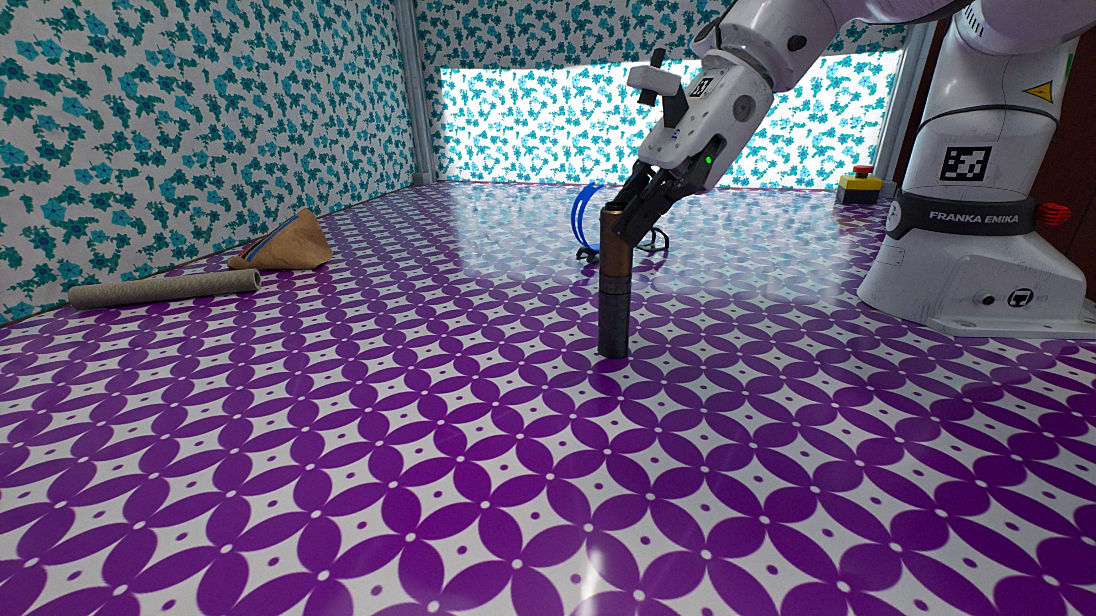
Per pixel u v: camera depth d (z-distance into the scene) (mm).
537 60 1315
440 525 323
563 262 798
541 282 719
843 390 450
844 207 1081
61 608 281
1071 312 537
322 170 1121
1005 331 530
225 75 877
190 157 829
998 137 489
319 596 281
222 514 338
